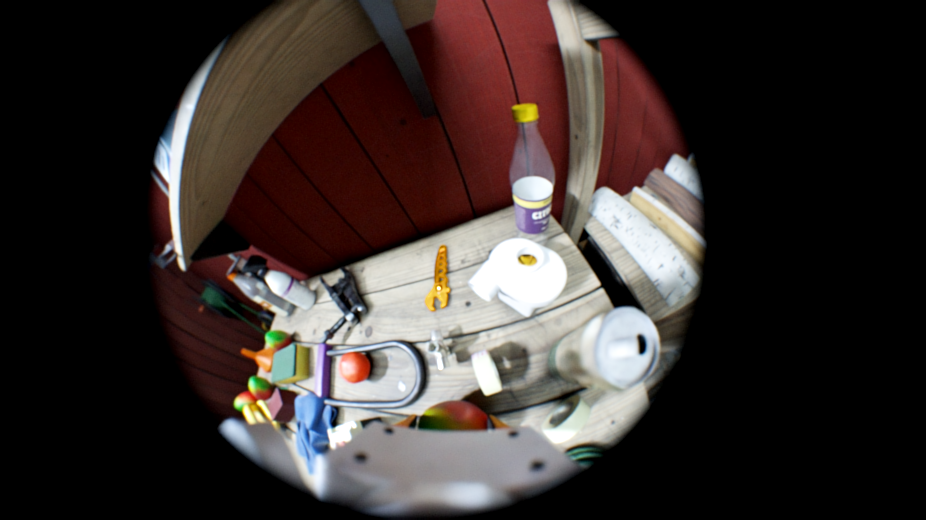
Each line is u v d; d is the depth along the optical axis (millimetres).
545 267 154
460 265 315
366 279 403
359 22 79
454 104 222
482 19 117
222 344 675
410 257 388
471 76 188
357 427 132
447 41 149
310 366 285
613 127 201
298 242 428
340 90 192
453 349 219
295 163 272
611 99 159
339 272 476
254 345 957
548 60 147
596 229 284
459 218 396
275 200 321
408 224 402
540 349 165
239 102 74
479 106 223
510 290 165
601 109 132
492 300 244
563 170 298
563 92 182
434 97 214
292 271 538
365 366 220
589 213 316
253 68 54
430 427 101
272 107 133
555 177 313
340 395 218
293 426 177
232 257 451
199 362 410
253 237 401
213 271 573
